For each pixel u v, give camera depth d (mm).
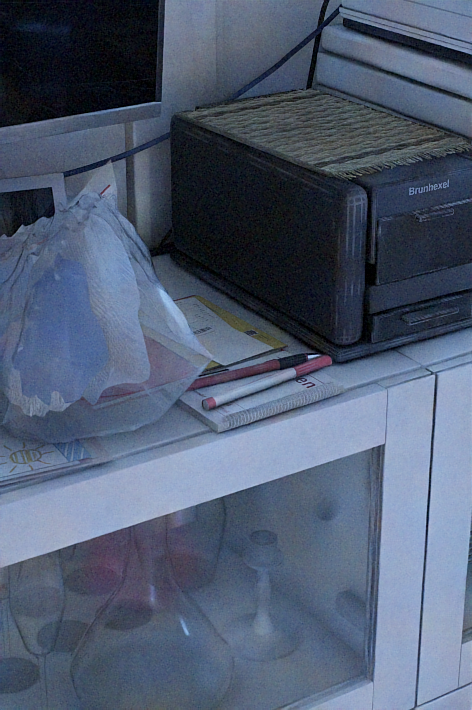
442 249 1386
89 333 1207
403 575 1443
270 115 1518
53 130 1426
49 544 1194
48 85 1403
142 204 1635
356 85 1609
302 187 1361
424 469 1406
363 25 1592
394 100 1559
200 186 1522
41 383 1217
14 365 1227
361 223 1331
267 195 1415
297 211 1377
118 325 1223
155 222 1657
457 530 1464
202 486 1262
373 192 1328
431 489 1422
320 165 1362
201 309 1480
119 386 1328
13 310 1286
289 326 1435
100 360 1222
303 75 1761
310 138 1440
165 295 1271
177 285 1563
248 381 1334
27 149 1556
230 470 1273
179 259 1598
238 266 1492
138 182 1622
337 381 1334
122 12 1411
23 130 1408
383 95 1573
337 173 1348
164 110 1615
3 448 1223
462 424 1413
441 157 1400
